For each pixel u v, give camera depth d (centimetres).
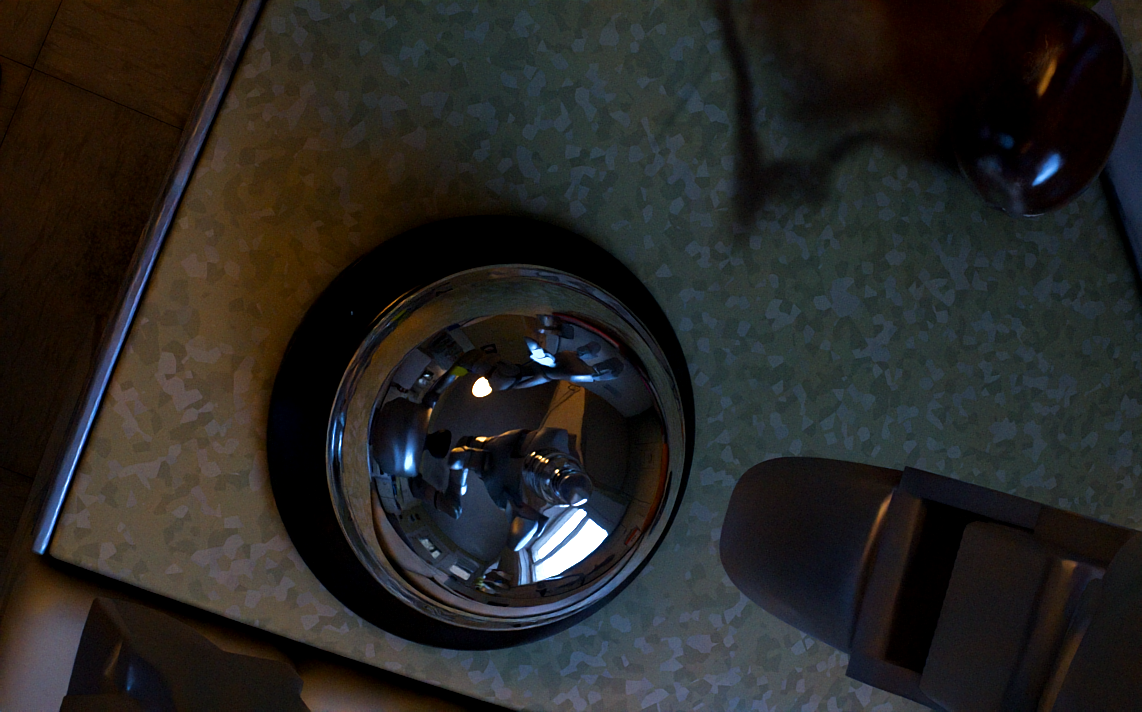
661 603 30.0
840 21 29.6
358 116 26.9
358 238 27.1
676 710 30.4
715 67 28.9
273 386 26.8
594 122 28.3
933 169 30.7
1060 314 32.2
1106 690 7.5
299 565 27.5
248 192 26.4
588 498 23.1
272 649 27.8
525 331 24.4
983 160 28.6
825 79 29.7
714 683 30.6
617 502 24.7
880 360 30.8
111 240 112.5
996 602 14.1
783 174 29.6
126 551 26.5
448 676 28.7
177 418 26.5
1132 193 31.6
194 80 113.0
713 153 29.1
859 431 30.9
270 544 27.3
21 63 108.6
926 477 16.7
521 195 28.0
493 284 25.5
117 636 11.2
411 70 27.1
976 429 31.8
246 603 27.3
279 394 26.5
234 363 26.7
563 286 26.0
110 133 111.5
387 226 27.3
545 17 27.7
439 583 24.7
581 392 24.3
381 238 27.3
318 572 27.1
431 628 27.6
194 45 112.6
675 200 29.0
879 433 31.1
